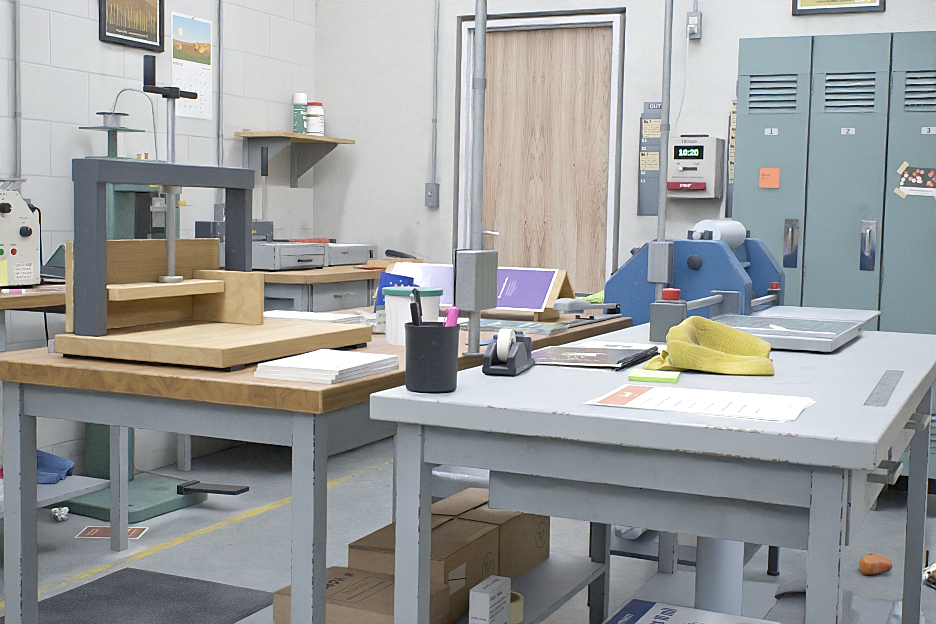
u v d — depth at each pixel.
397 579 1.795
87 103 4.715
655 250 3.215
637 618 2.374
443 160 5.893
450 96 5.856
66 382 2.000
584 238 5.684
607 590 3.199
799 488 1.550
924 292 4.586
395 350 2.306
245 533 4.214
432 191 5.879
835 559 1.527
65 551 3.950
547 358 2.175
